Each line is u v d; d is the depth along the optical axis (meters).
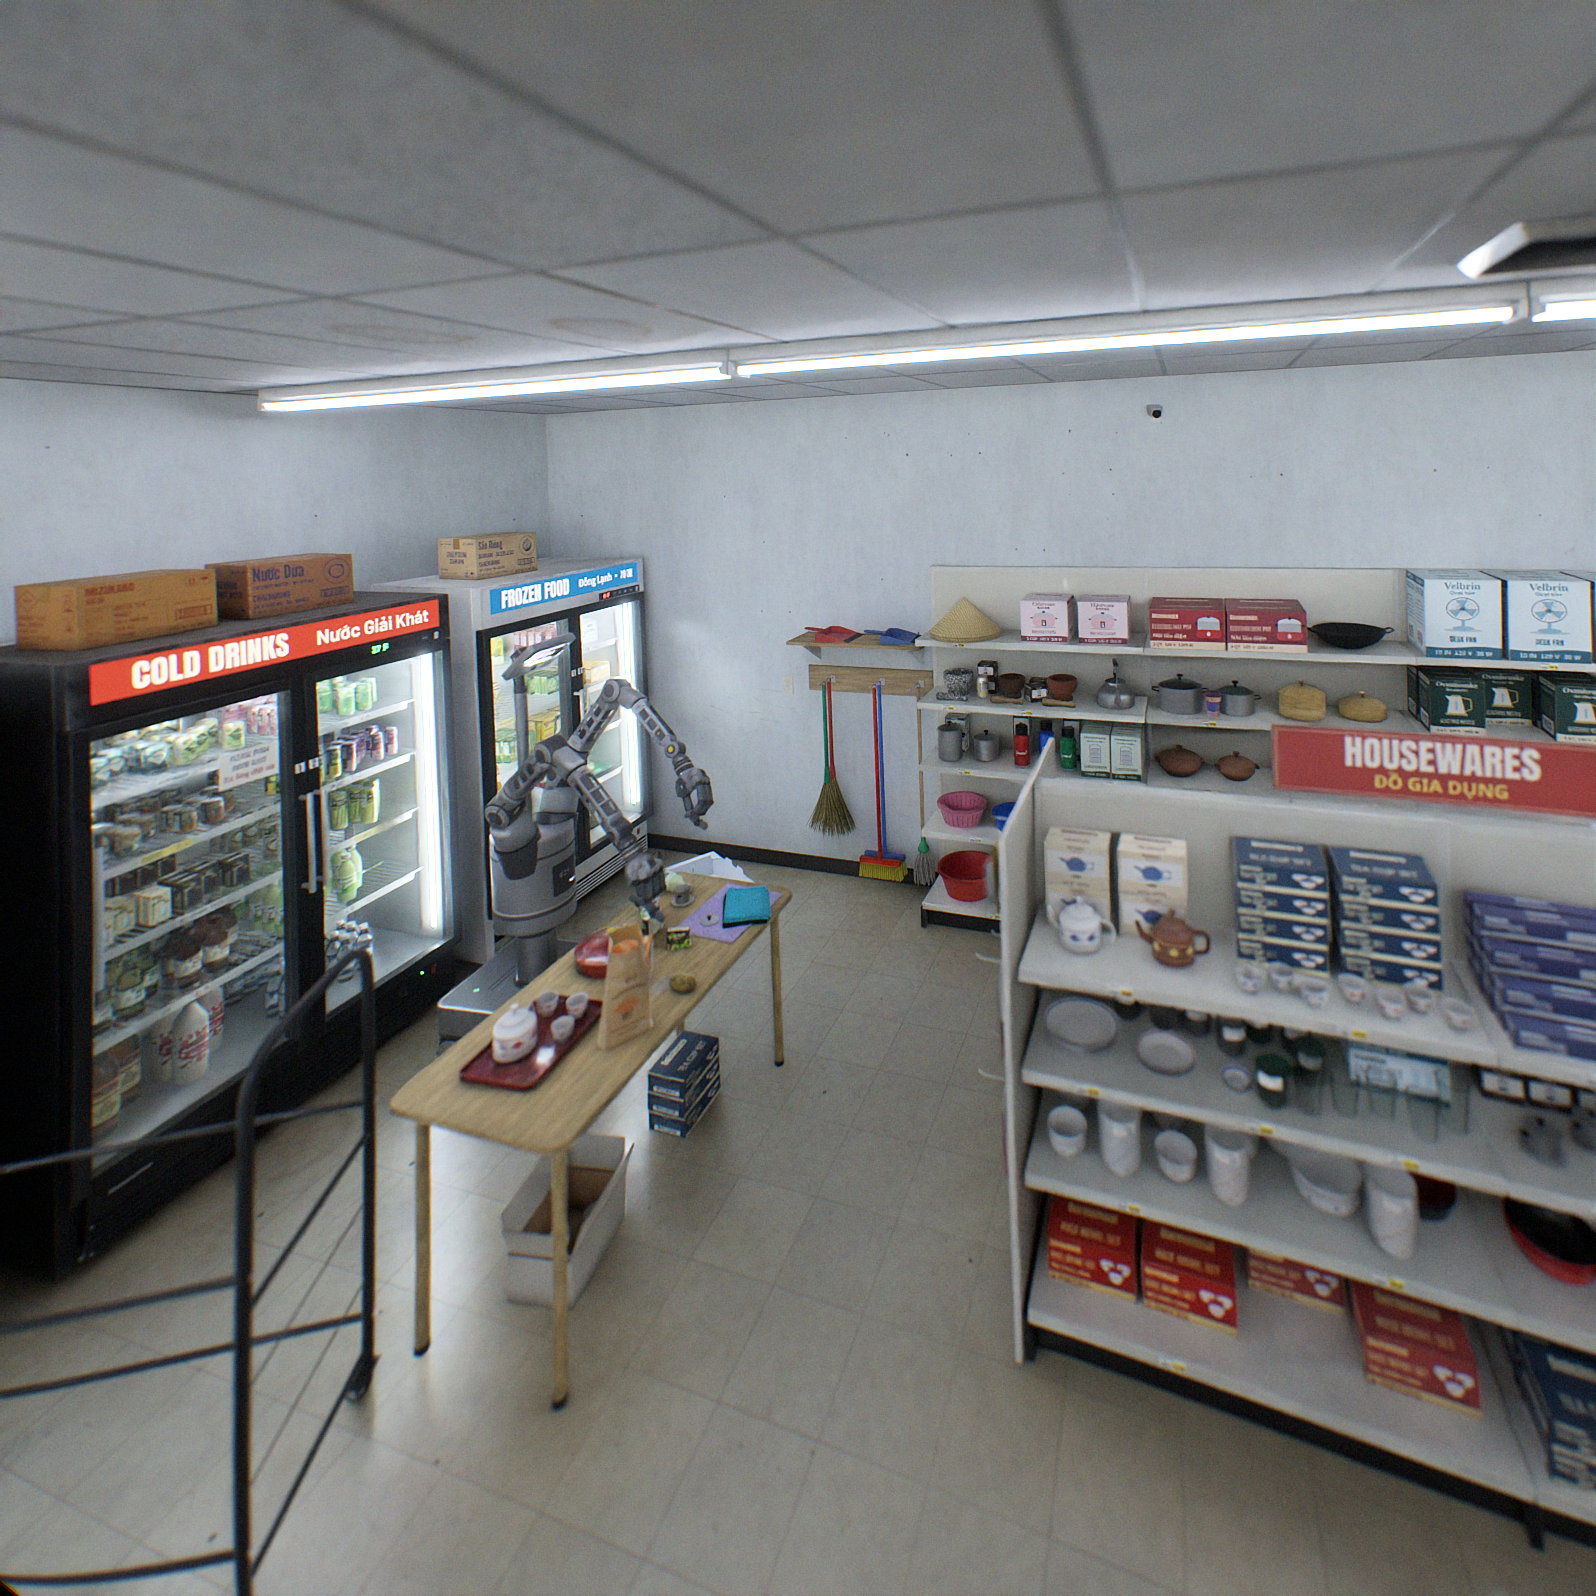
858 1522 2.051
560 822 3.768
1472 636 3.662
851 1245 2.703
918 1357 2.380
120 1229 2.847
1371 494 4.152
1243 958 2.349
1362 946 2.251
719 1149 3.088
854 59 0.884
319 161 1.119
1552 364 3.898
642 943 2.659
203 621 3.238
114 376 3.199
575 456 5.681
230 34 0.807
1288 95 1.008
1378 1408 2.127
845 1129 3.156
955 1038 3.630
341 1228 2.871
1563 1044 1.974
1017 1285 2.355
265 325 2.253
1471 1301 2.037
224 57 0.848
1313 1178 2.307
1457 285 2.225
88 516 3.380
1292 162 1.243
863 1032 3.687
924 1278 2.592
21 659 2.785
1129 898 2.499
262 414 3.991
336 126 1.010
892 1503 2.082
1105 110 1.037
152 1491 2.203
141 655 2.848
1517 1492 1.998
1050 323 2.567
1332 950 2.403
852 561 5.052
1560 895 2.271
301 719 3.328
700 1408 2.287
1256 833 2.510
